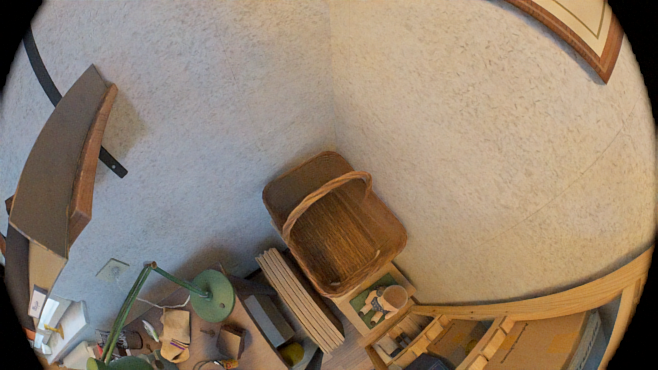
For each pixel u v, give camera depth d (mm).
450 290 670
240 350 407
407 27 282
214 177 540
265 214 852
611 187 78
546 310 192
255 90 444
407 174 552
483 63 215
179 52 268
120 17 136
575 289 142
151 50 225
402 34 301
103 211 318
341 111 645
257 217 828
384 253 659
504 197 305
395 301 583
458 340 465
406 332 954
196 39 273
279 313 1109
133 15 153
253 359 434
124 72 211
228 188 607
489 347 282
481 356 275
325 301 1161
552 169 188
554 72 120
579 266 154
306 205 438
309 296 754
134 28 172
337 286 632
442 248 587
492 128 266
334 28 423
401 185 607
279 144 628
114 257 406
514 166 258
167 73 279
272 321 907
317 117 652
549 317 182
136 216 411
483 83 236
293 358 803
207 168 502
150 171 379
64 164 77
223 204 639
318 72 521
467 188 386
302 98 556
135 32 179
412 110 406
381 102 471
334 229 758
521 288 328
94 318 402
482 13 162
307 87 538
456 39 227
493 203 337
